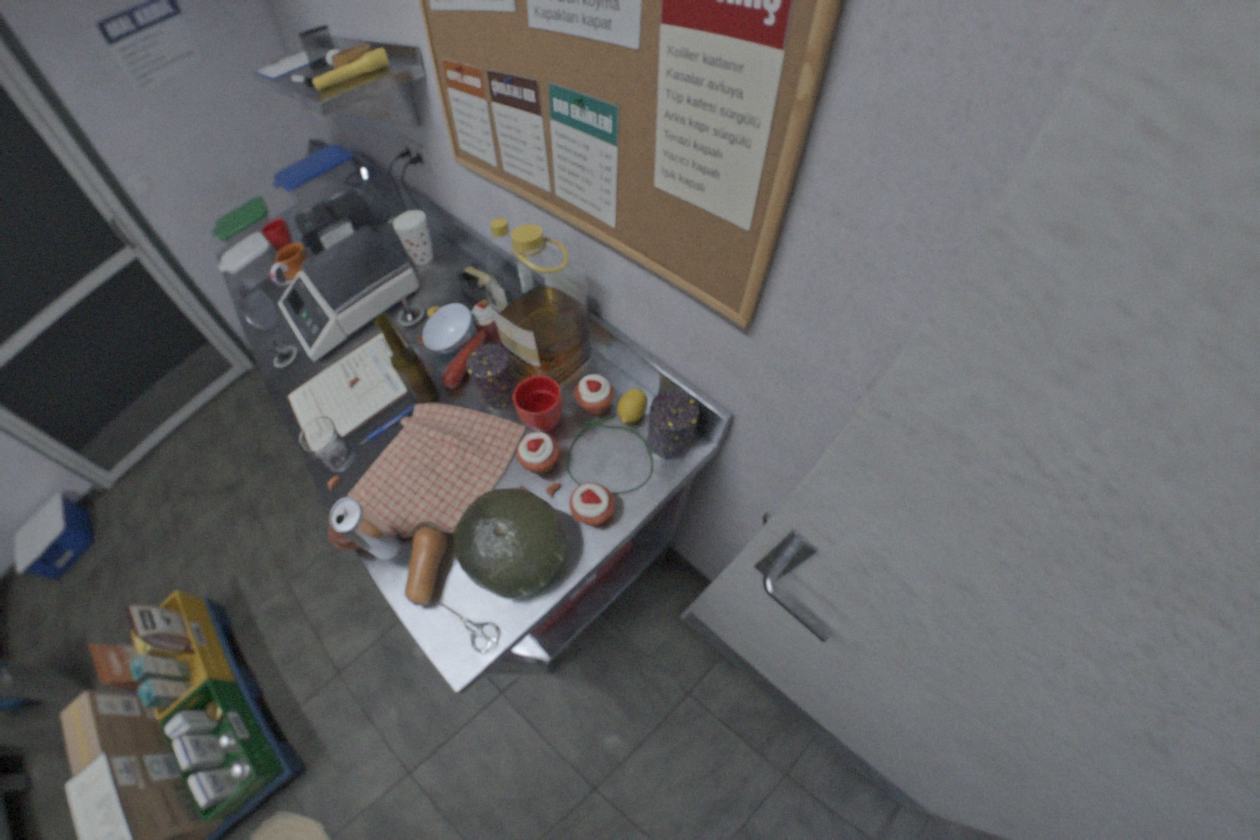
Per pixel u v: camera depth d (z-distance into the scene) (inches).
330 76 26.89
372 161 52.85
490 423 34.24
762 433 30.31
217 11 39.08
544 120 24.07
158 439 69.46
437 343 37.69
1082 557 9.98
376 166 51.94
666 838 43.21
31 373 42.51
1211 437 5.74
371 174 51.02
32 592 48.72
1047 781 16.81
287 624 54.88
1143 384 6.68
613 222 26.18
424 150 39.08
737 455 34.48
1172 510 7.10
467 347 36.63
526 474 32.20
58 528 49.21
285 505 65.34
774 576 23.69
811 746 49.37
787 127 14.93
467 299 41.90
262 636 53.32
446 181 40.33
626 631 58.21
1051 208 6.58
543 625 46.85
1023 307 8.25
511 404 35.18
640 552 54.67
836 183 15.68
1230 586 6.21
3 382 38.74
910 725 26.47
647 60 16.79
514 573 24.48
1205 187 4.07
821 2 10.63
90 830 21.56
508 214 35.96
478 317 37.94
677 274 25.37
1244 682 6.32
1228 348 4.86
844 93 12.98
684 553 60.28
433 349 35.75
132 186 44.66
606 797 46.09
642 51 16.60
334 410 34.50
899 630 20.39
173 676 40.79
